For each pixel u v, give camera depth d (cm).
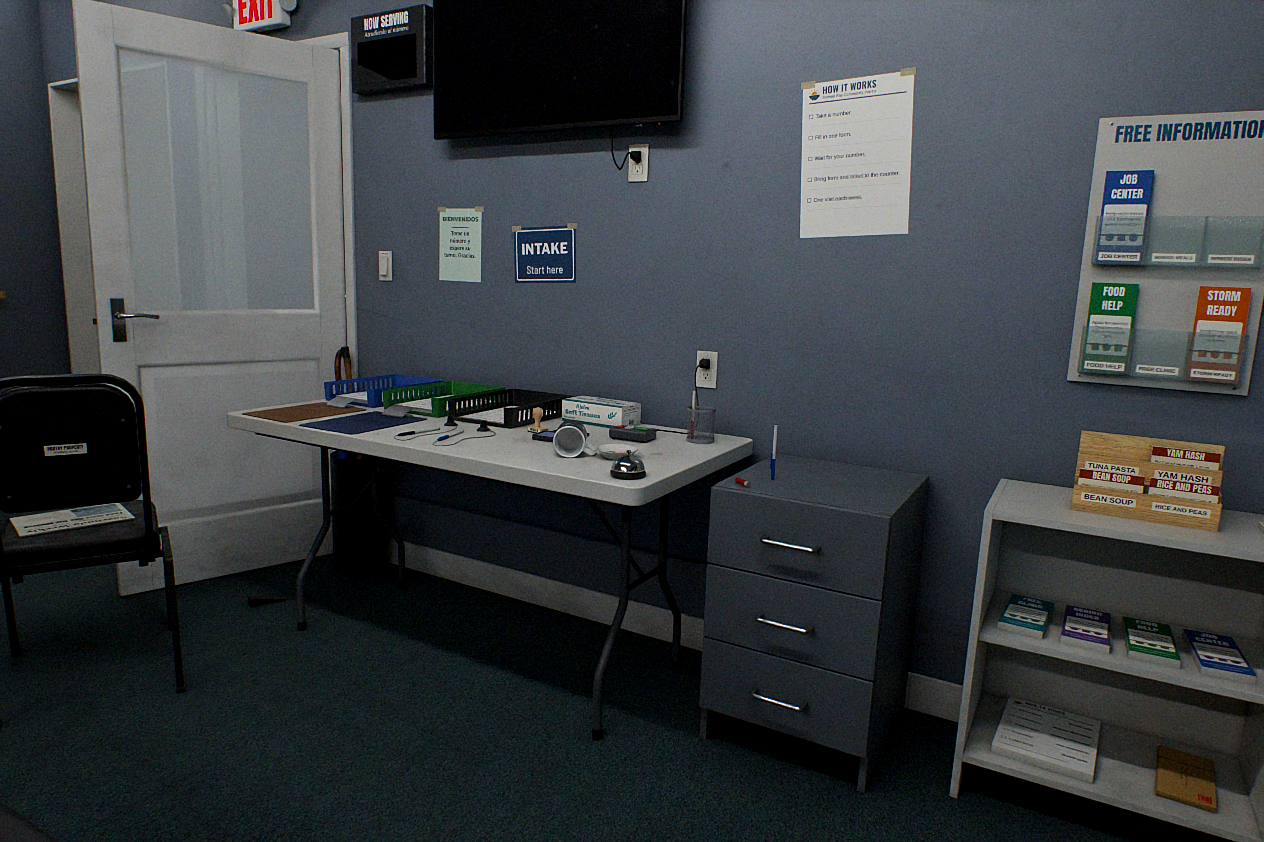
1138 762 188.6
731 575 201.2
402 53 288.1
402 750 204.6
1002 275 205.9
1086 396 200.2
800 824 181.6
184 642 258.1
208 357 296.9
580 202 266.0
